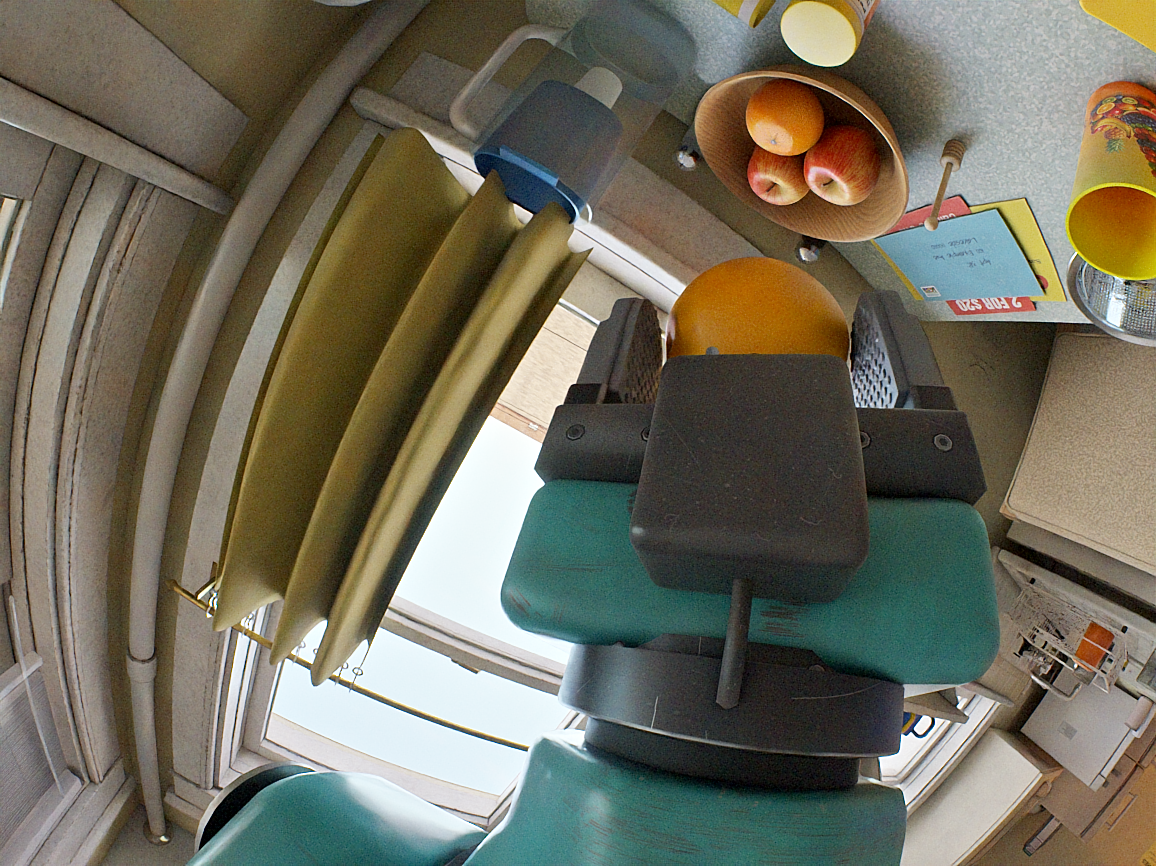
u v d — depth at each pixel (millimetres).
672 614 66
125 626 503
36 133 105
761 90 286
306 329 353
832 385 57
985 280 351
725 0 226
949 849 942
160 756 572
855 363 123
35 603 300
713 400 62
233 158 374
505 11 410
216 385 466
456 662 745
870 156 284
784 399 58
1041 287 292
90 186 226
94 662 406
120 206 252
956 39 155
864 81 248
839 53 178
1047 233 237
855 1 147
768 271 121
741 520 50
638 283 587
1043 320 327
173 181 273
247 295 449
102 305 280
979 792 997
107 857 393
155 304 365
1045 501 443
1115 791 722
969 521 56
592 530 80
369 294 415
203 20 195
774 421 57
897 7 163
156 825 541
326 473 507
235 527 380
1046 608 756
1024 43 118
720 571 55
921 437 68
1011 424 734
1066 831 1015
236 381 454
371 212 342
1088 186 112
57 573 316
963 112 207
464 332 399
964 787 1067
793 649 57
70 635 342
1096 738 795
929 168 288
